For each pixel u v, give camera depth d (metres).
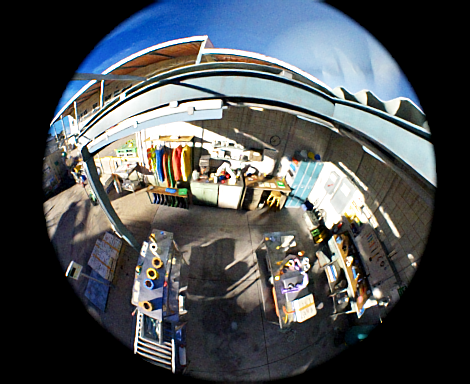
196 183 2.872
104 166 2.635
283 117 2.658
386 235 0.748
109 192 2.589
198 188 2.962
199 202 3.236
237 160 3.054
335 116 0.456
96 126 0.314
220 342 0.592
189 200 3.272
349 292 0.798
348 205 2.208
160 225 2.524
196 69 0.427
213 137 2.869
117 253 1.225
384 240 0.760
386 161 0.204
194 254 2.202
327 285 1.601
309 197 4.033
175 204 3.107
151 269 0.680
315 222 3.172
